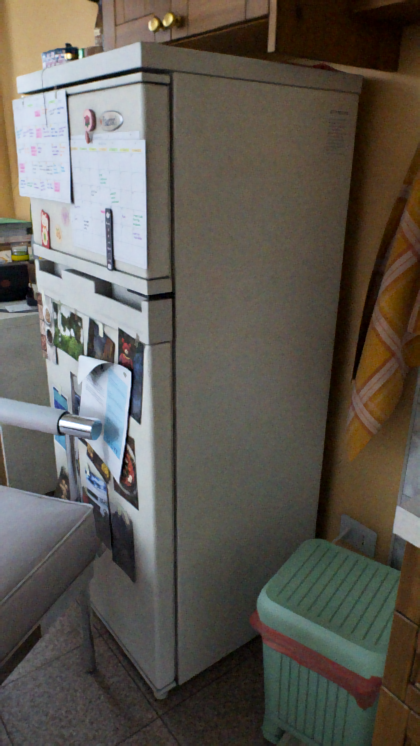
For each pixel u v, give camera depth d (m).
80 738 1.307
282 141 1.082
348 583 1.194
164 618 1.288
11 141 3.014
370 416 1.241
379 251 1.247
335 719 1.137
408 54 1.152
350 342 1.433
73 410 1.409
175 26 1.172
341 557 1.273
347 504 1.563
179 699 1.404
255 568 1.449
